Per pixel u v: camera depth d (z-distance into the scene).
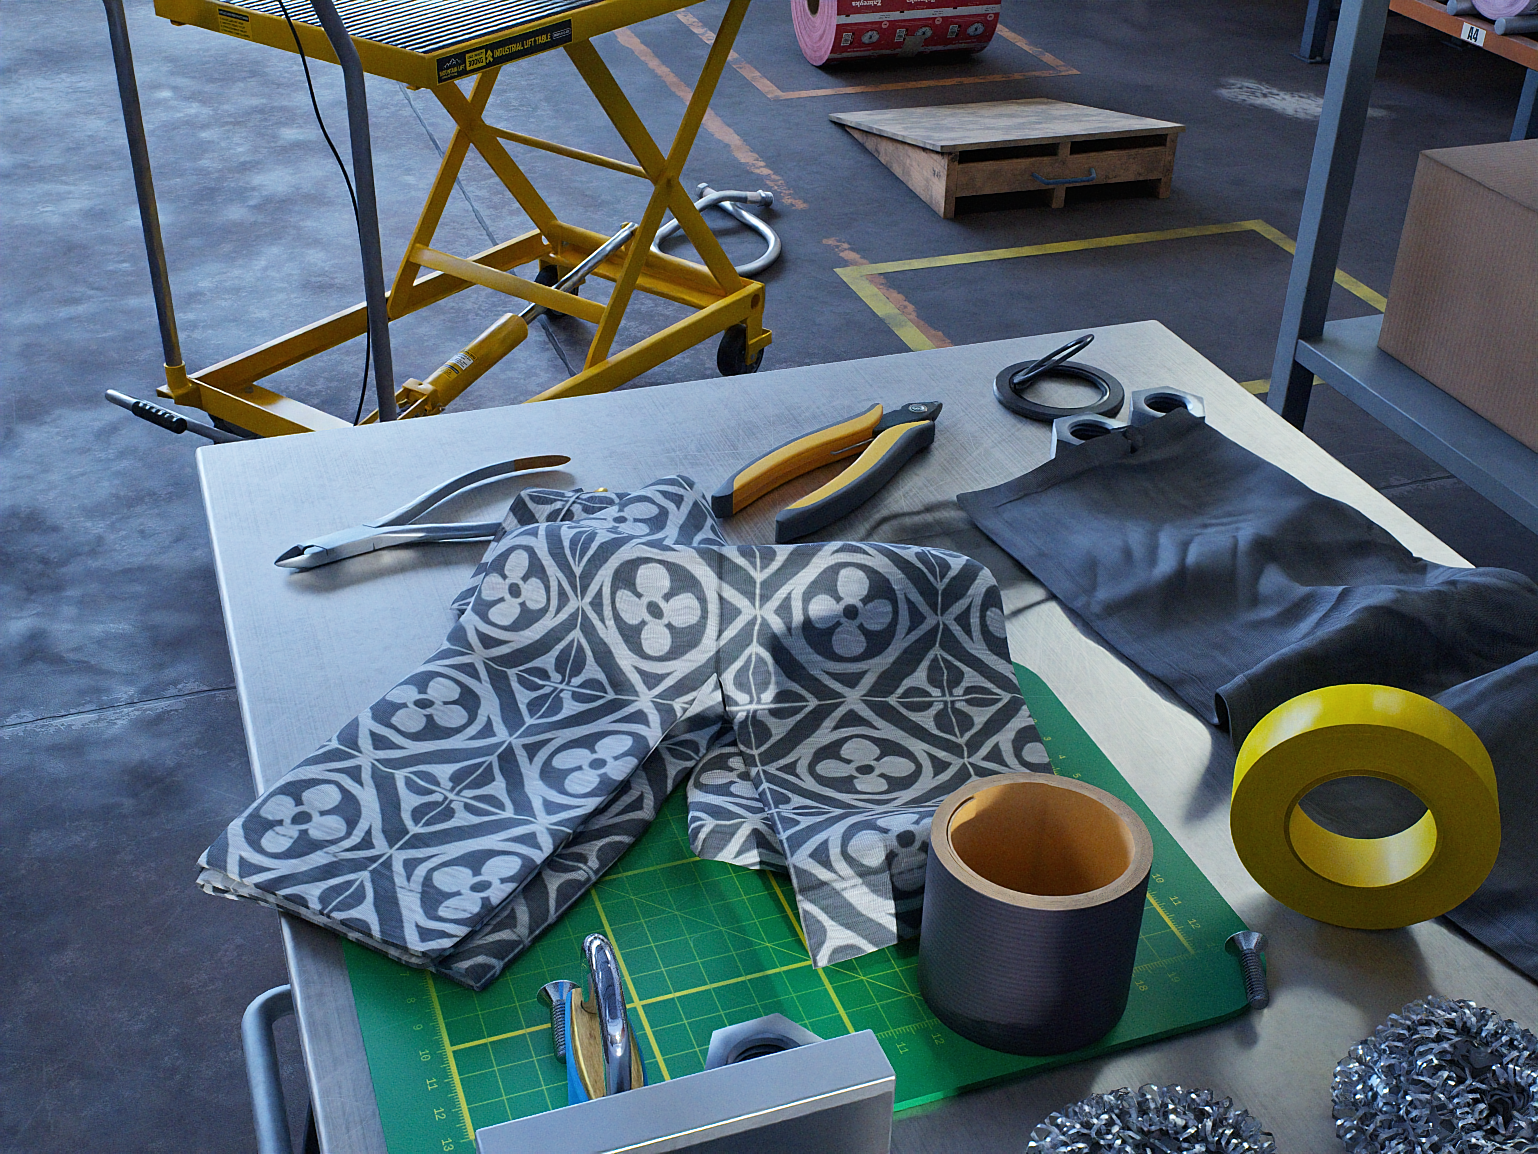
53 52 4.055
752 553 0.564
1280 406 2.374
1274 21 4.572
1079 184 3.370
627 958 0.486
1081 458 0.715
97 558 2.235
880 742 0.558
